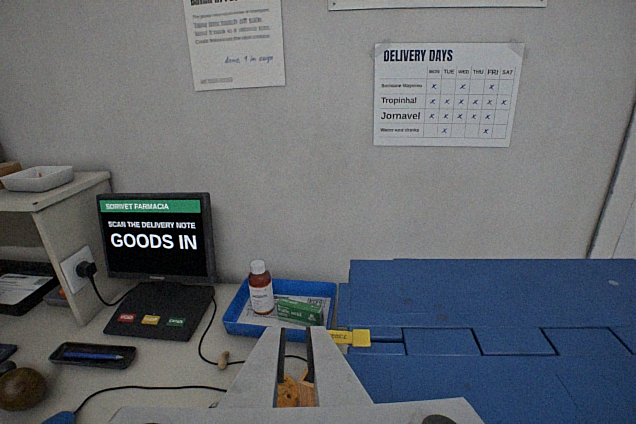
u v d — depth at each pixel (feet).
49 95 2.472
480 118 2.140
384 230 2.574
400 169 2.366
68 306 2.596
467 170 2.302
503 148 2.206
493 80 2.034
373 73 2.130
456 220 2.464
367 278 1.546
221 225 2.745
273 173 2.503
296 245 2.728
